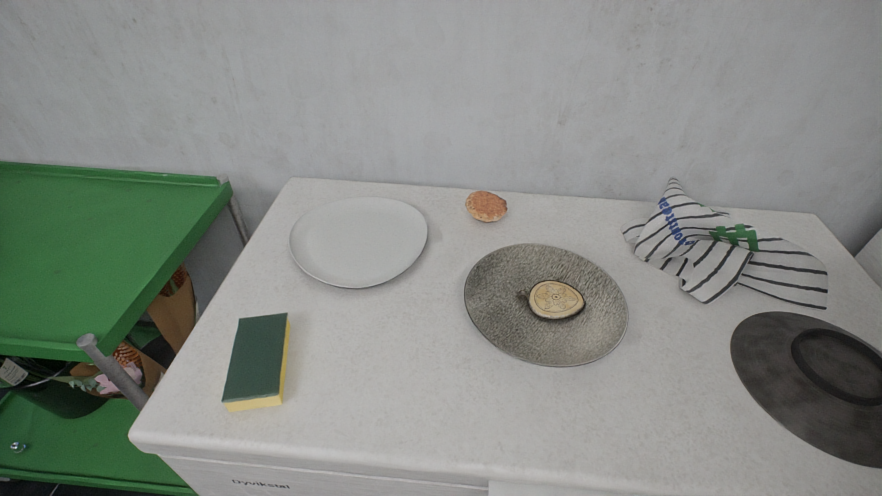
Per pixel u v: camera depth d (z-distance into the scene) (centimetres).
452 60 90.2
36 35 94.0
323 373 64.0
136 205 98.4
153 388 101.6
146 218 95.1
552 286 74.3
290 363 65.1
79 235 90.5
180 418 58.5
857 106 89.6
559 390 63.0
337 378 63.5
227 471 62.8
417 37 87.7
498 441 57.3
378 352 66.9
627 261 83.3
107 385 92.7
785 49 83.5
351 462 55.9
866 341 70.9
